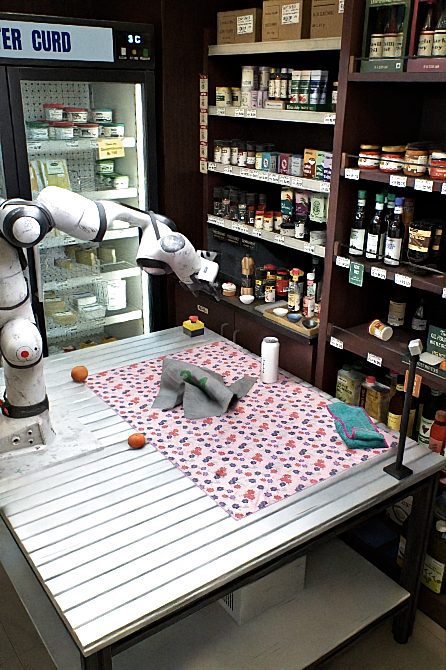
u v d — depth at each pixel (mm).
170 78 2741
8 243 1617
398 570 2257
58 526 1531
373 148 2006
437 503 2183
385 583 2040
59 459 1768
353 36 1916
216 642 1811
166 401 2109
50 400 2128
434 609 2177
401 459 1738
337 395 2376
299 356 2423
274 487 1686
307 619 1895
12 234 1544
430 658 2048
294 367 2463
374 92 2047
